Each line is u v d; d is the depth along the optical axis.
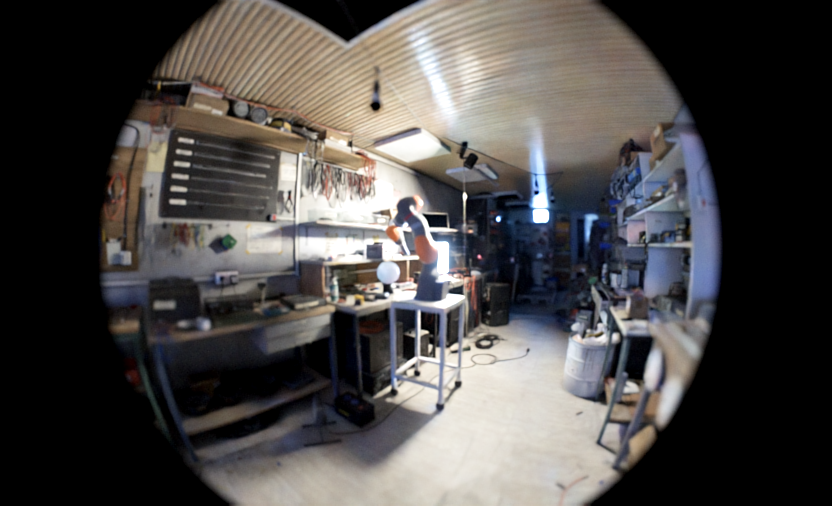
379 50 1.148
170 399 0.764
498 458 1.103
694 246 0.768
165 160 1.139
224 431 1.094
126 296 0.935
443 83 1.477
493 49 1.096
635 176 1.733
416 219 1.897
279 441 1.179
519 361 2.381
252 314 1.362
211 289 1.465
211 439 1.001
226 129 1.397
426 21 0.928
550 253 6.471
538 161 2.903
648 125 1.472
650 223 1.549
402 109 1.844
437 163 3.225
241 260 1.665
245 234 1.691
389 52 1.169
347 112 1.857
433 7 0.832
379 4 0.768
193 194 1.333
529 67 1.204
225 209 1.541
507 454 1.124
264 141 1.709
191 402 1.007
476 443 1.261
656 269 1.516
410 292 2.278
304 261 2.030
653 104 1.159
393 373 1.858
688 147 0.743
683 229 1.022
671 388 0.450
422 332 2.487
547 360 2.320
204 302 1.328
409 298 1.929
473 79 1.408
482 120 1.981
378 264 2.932
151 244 1.105
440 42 1.081
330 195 2.260
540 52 1.048
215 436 1.043
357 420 1.434
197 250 1.385
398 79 1.439
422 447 1.256
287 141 1.767
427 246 1.804
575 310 3.368
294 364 1.920
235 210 1.606
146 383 0.713
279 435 1.235
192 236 1.353
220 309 1.266
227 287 1.568
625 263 1.848
